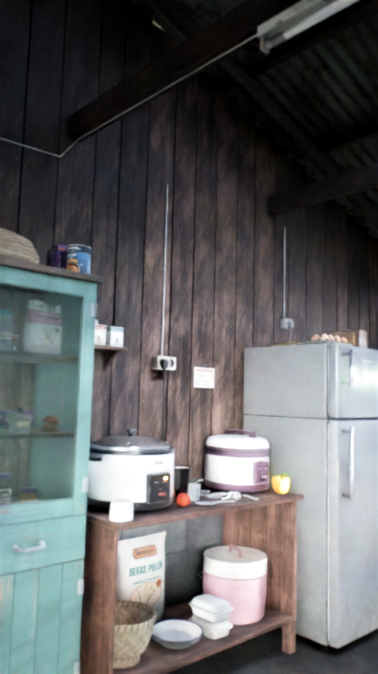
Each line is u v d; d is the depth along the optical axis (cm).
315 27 276.7
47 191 242.5
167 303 285.3
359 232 419.2
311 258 374.5
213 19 288.3
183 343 290.9
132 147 276.2
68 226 248.5
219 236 314.8
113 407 258.6
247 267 329.5
